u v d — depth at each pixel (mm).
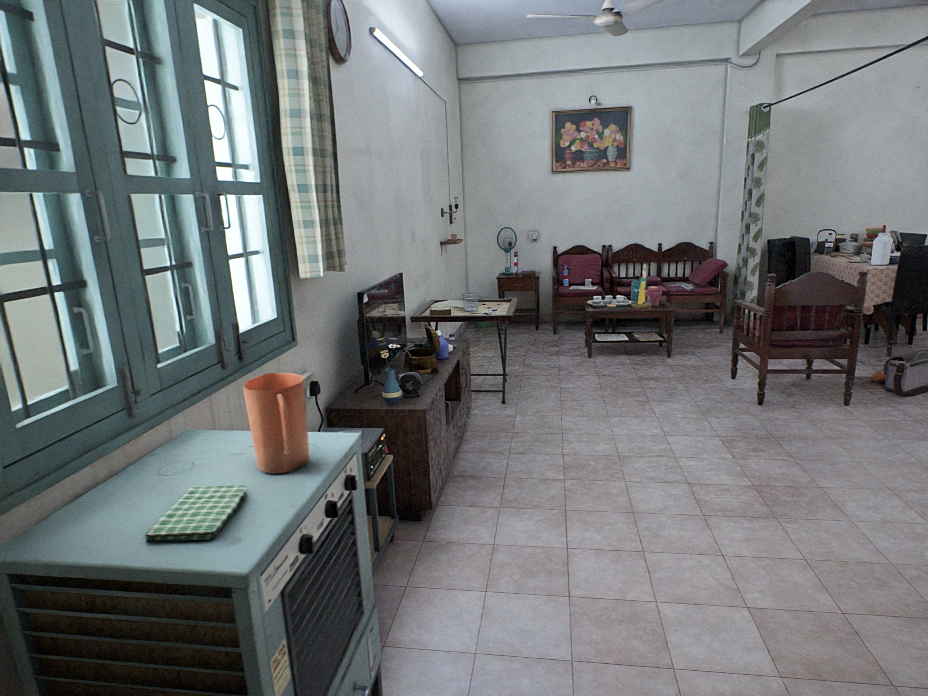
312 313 2448
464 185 6560
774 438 3361
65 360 1273
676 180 6221
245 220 2120
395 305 3093
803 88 5836
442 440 2848
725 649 1827
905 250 4633
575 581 2182
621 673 1752
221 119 2008
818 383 4272
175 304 1655
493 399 4226
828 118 5868
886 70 5694
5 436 1080
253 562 927
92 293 1307
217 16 1775
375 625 1533
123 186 1380
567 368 4918
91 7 1286
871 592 2055
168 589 956
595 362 5061
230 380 1811
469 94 6314
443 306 4309
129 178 1399
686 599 2060
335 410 2546
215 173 1757
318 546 1169
